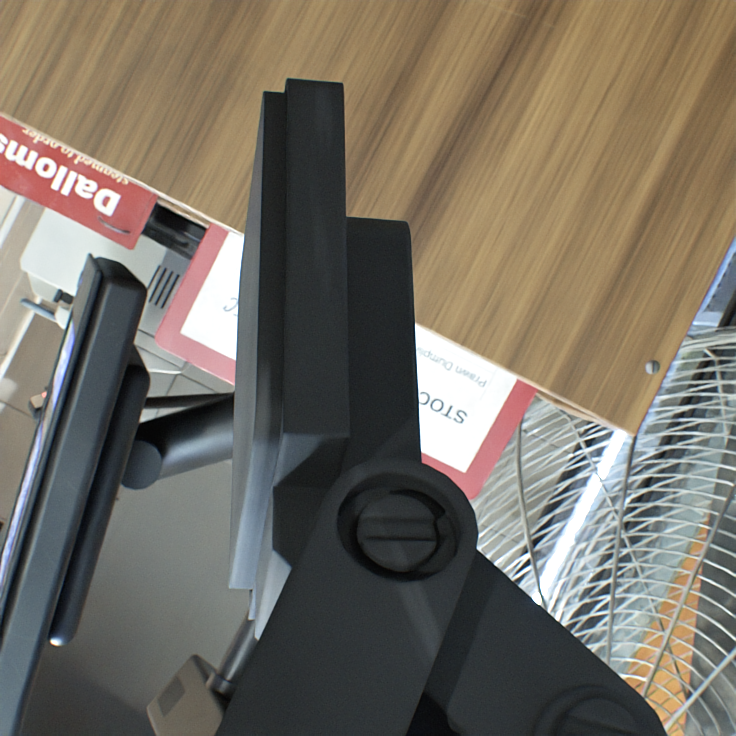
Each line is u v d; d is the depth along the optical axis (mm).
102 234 994
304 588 111
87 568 1071
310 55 846
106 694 3710
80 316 1016
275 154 133
